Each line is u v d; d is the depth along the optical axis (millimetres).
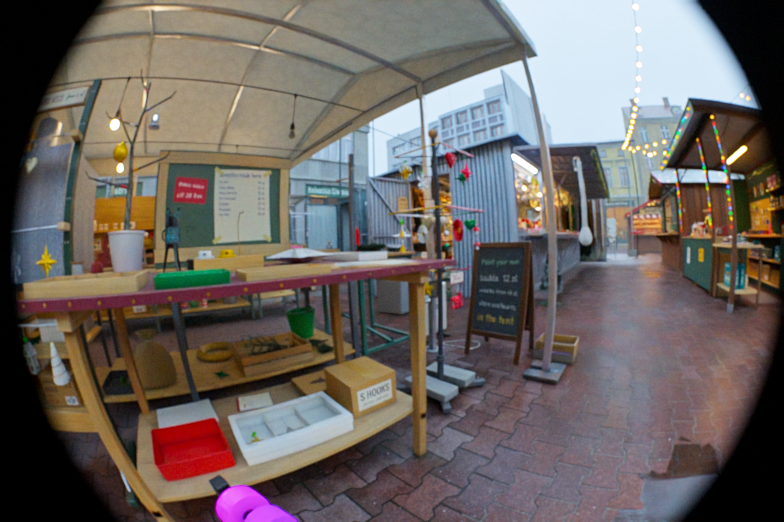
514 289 1819
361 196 6402
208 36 1499
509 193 3557
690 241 3001
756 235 1454
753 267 1636
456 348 2148
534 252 4086
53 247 451
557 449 803
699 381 740
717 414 414
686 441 439
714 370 723
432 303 2132
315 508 608
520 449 870
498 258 1941
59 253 485
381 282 3441
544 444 861
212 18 1222
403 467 858
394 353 2120
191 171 1013
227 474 475
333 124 3255
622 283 3969
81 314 263
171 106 2052
